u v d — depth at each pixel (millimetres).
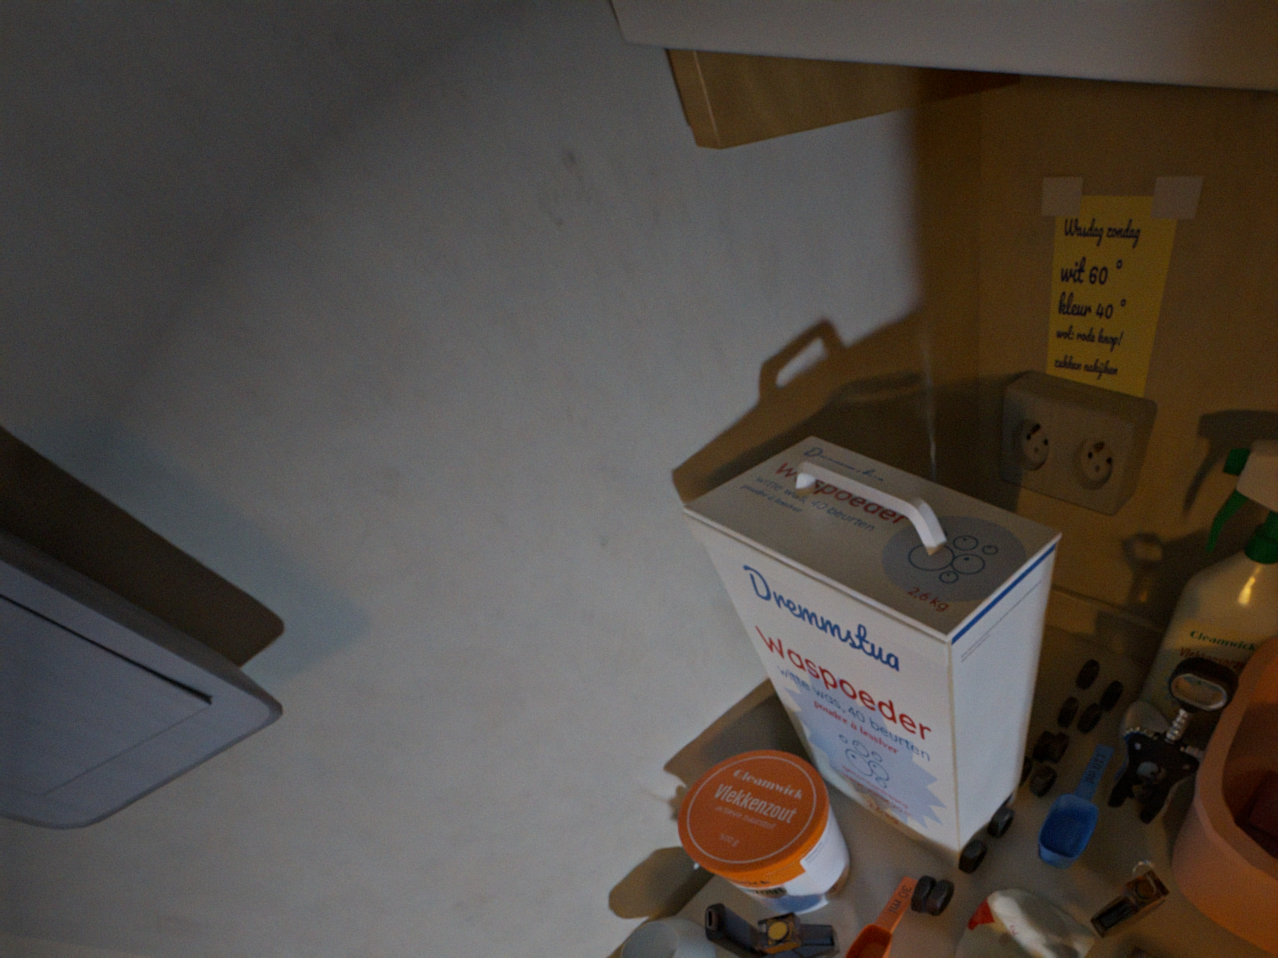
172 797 191
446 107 170
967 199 361
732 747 426
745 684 405
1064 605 587
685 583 322
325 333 171
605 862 373
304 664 203
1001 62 139
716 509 267
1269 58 117
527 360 215
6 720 134
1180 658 458
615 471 261
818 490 277
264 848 219
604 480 258
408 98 163
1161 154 310
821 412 345
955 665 240
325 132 155
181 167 140
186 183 142
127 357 146
